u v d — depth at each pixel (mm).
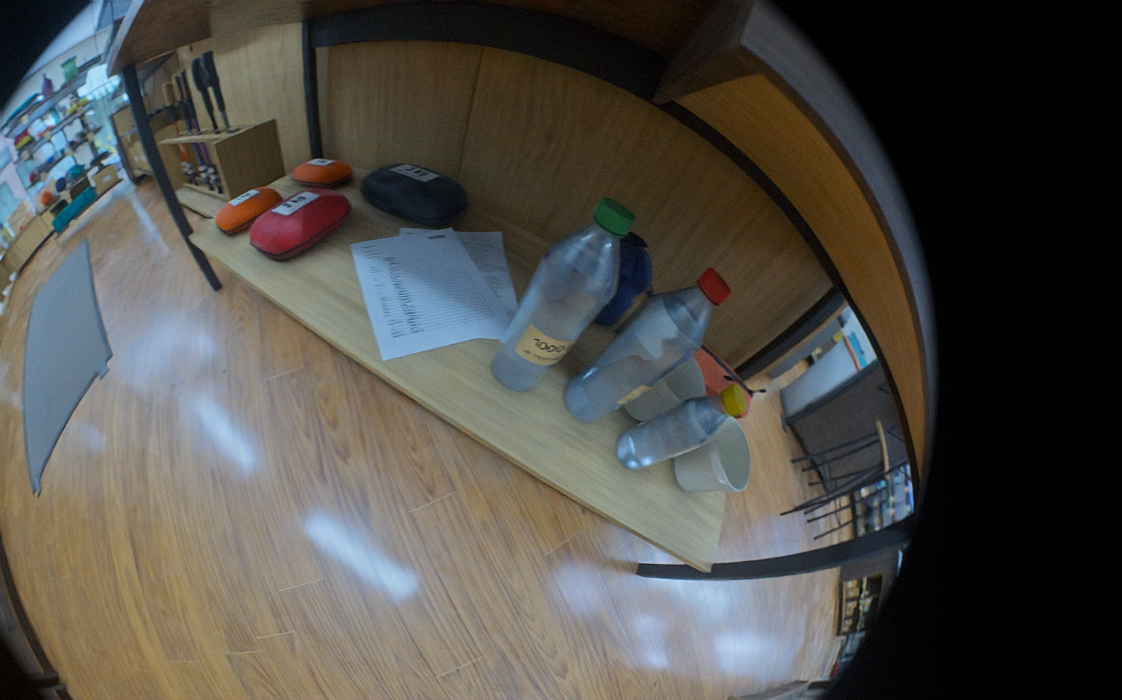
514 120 430
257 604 360
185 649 253
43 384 402
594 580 445
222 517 429
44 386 402
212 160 1053
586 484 336
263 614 352
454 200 516
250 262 462
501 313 456
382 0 214
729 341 457
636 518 314
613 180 418
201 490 444
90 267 712
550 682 325
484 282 487
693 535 299
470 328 433
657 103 214
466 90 416
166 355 572
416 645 368
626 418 391
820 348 1047
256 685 260
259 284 437
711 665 255
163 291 674
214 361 586
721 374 350
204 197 897
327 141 695
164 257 756
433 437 569
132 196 1103
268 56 439
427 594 422
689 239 393
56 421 376
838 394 370
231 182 636
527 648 372
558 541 487
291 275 452
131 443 445
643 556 469
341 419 564
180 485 436
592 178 443
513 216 627
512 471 552
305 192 467
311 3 177
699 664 273
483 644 376
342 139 668
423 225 557
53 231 988
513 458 348
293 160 826
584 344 450
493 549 473
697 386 320
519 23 218
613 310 434
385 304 438
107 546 301
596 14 119
